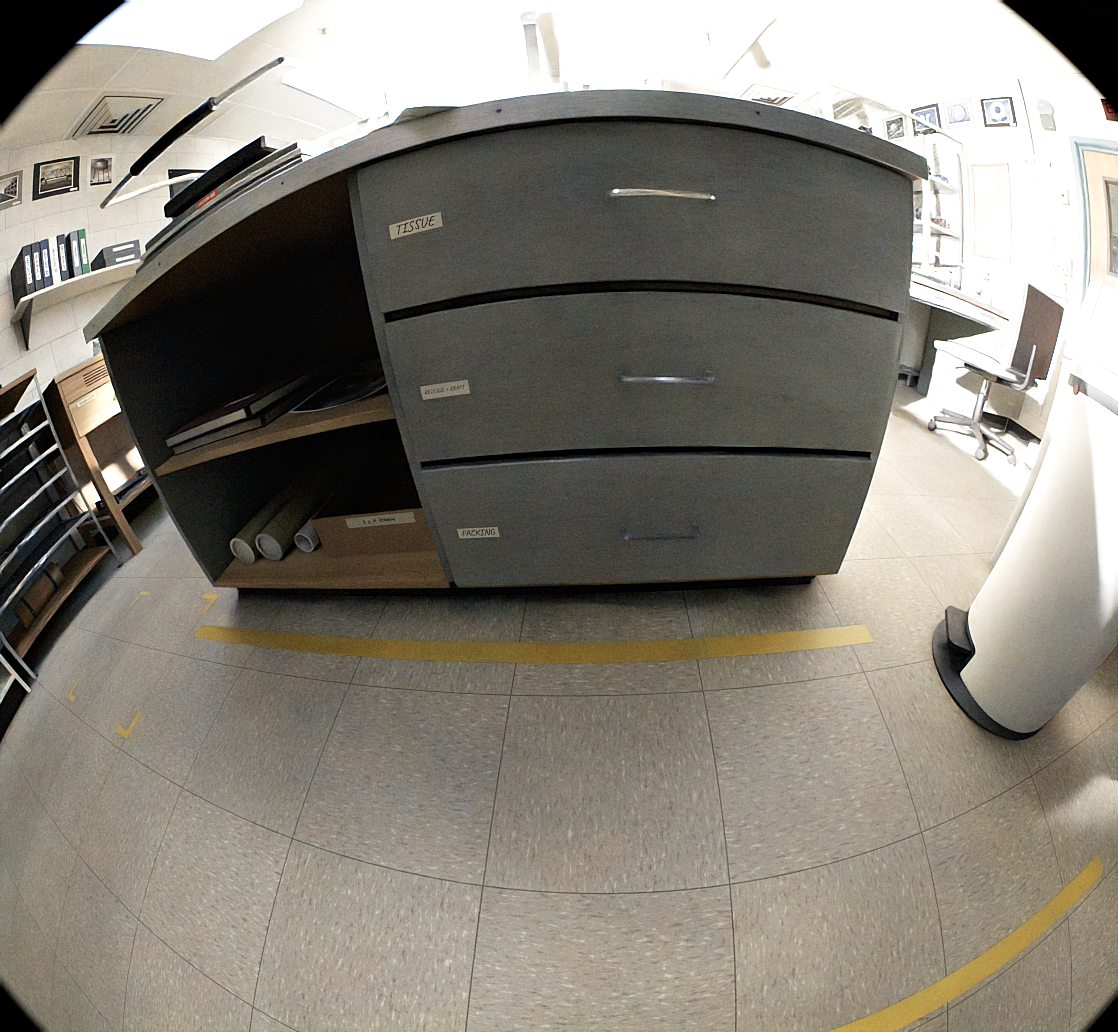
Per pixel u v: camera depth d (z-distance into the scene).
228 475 0.841
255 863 0.378
